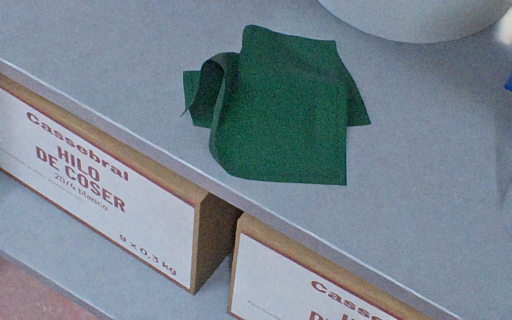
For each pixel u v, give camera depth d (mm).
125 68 912
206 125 876
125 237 1177
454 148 888
